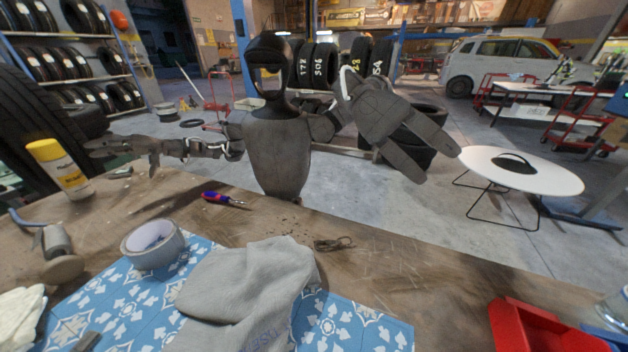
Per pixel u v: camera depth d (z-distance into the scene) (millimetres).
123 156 1623
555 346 319
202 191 685
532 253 1419
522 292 396
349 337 335
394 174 2330
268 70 505
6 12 2651
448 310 370
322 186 2131
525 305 344
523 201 1907
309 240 508
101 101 3750
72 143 748
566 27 7212
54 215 586
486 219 1708
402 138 2186
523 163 1663
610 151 2576
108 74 4182
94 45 3900
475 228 1623
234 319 327
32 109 672
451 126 3771
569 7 7263
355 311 369
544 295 390
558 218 1712
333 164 2537
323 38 13942
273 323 329
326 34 13744
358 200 1932
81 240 508
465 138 3264
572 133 3454
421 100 5692
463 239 1530
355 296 392
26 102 669
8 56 3054
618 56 9196
